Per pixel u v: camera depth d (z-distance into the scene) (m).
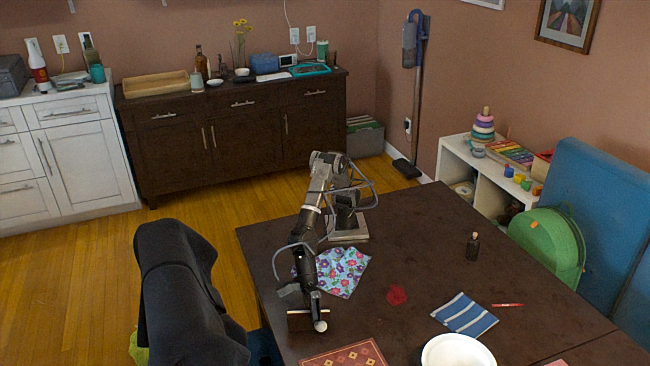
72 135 2.769
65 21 2.842
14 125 2.630
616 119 1.840
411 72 3.264
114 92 3.038
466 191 2.547
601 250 1.617
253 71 3.273
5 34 2.760
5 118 2.600
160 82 3.099
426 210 1.799
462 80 2.734
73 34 2.891
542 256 1.596
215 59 3.280
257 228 1.726
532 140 2.300
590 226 1.645
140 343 1.459
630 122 1.786
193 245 1.374
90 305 2.442
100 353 2.169
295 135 3.310
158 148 2.995
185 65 3.225
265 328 1.673
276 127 3.219
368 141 3.743
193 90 2.916
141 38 3.043
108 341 2.230
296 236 1.268
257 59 3.174
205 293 1.261
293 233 1.287
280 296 1.255
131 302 2.454
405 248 1.601
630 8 1.691
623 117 1.810
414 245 1.614
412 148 3.395
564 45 1.977
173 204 3.280
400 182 3.458
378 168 3.654
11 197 2.815
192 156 3.105
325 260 1.533
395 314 1.341
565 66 2.021
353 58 3.658
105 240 2.934
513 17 2.249
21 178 2.778
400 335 1.274
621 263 1.564
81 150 2.835
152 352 0.958
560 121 2.110
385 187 3.402
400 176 3.536
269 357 1.520
